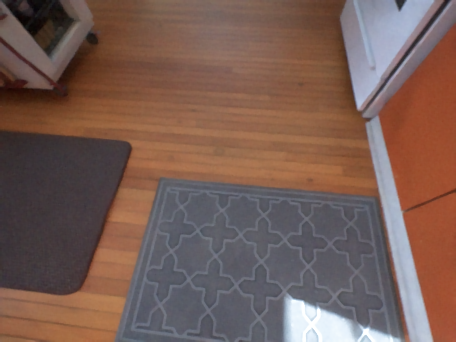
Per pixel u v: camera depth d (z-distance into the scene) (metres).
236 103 1.170
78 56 1.374
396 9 0.796
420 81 0.761
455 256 0.585
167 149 1.050
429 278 0.658
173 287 0.782
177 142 1.067
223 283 0.784
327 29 1.437
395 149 0.859
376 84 0.894
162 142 1.069
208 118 1.129
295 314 0.737
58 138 1.083
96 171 0.996
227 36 1.429
